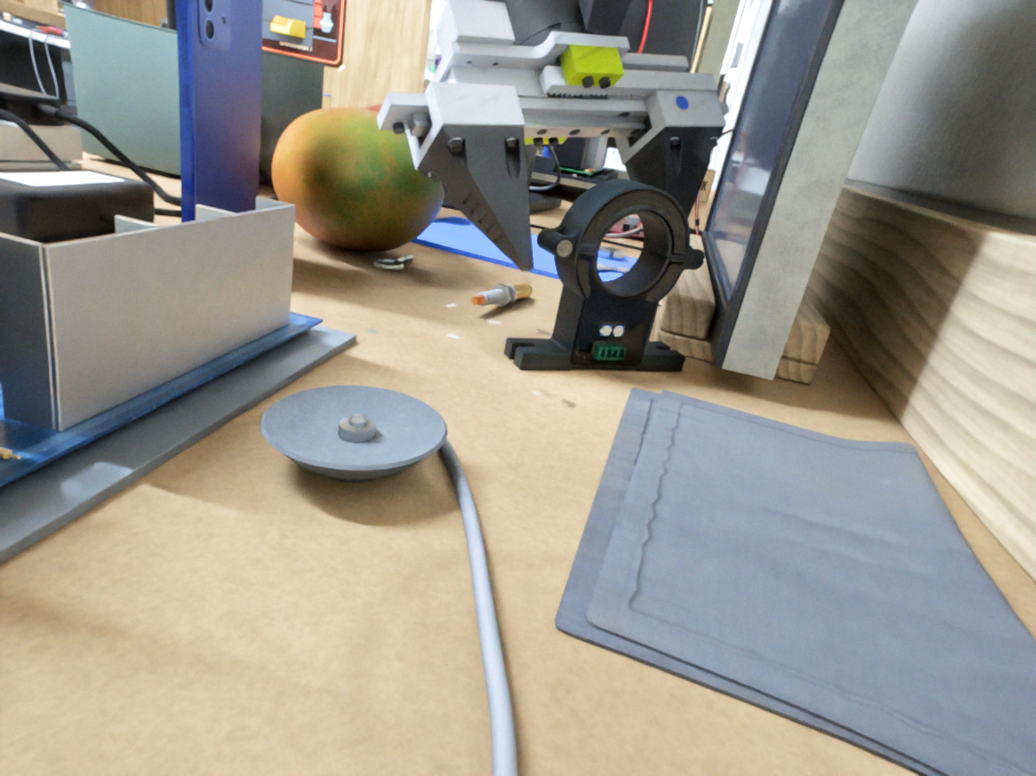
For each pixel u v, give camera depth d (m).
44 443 0.198
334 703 0.146
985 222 0.381
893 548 0.239
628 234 0.766
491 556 0.199
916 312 0.378
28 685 0.141
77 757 0.130
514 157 0.326
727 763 0.149
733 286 0.390
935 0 0.580
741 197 0.467
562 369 0.353
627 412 0.313
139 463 0.208
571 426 0.291
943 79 0.500
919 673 0.184
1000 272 0.308
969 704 0.178
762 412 0.346
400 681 0.154
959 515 0.278
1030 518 0.249
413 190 0.441
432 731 0.143
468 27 0.317
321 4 3.665
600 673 0.166
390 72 3.687
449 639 0.167
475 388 0.312
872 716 0.167
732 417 0.326
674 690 0.165
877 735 0.162
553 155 0.849
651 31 1.139
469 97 0.312
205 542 0.186
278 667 0.152
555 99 0.346
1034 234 0.335
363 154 0.429
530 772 0.139
